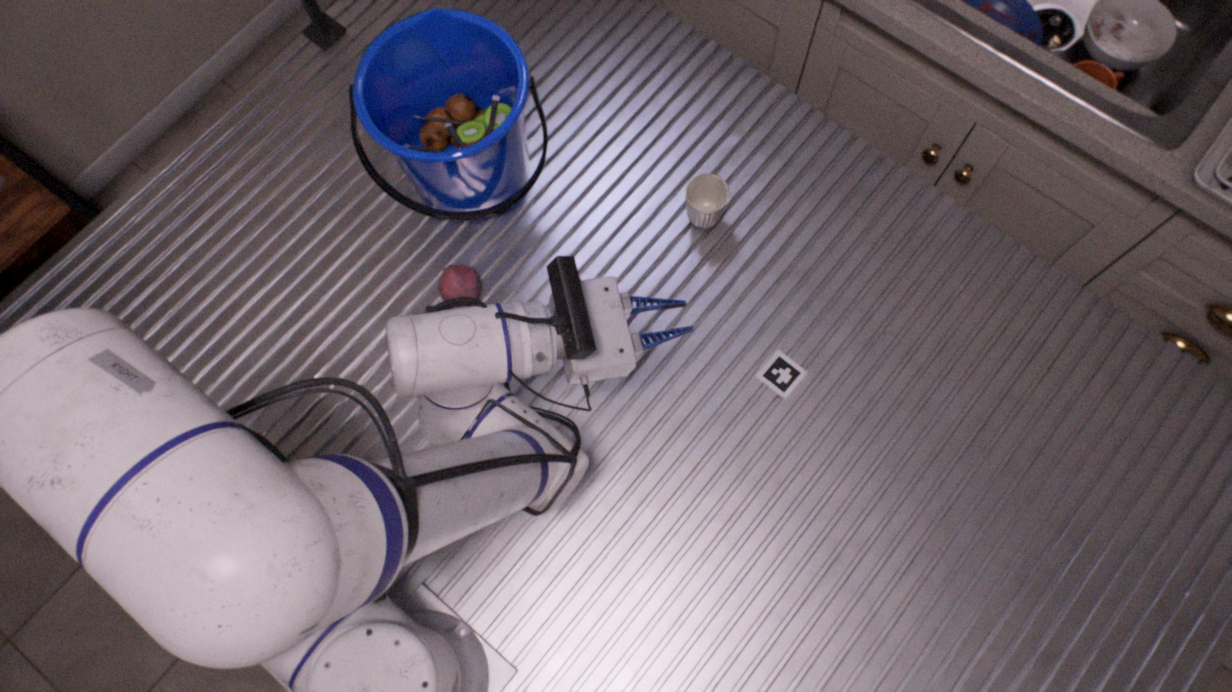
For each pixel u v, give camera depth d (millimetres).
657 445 1473
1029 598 1385
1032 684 1346
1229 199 1352
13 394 603
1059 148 1561
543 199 1623
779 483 1449
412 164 1420
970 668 1366
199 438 612
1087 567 1410
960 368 1505
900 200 1608
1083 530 1416
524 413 1165
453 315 1084
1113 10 1661
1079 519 1422
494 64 1508
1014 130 1586
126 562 574
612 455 1481
